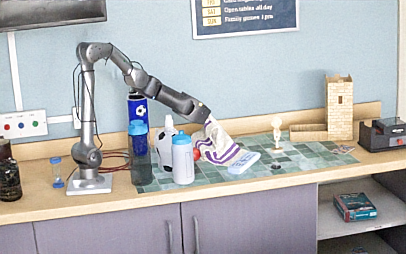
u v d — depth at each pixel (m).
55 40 2.620
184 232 2.383
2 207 2.253
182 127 2.808
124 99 2.747
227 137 2.638
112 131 2.772
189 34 2.734
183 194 2.314
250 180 2.378
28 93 2.652
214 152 2.573
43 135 2.711
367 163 2.465
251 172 2.446
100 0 2.548
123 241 2.341
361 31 2.897
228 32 2.751
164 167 2.482
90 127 2.335
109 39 2.667
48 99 2.677
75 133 2.739
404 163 2.482
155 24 2.692
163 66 2.746
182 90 2.791
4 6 2.472
